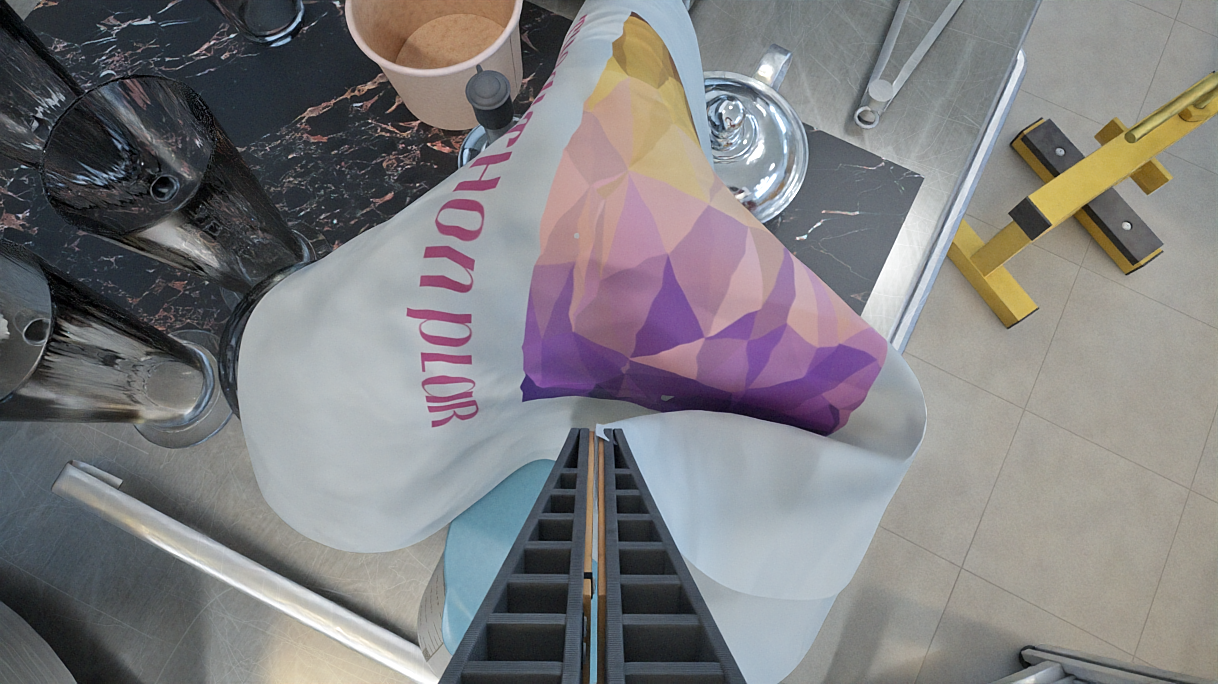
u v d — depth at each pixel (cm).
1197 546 126.3
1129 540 126.8
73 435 43.5
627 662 8.5
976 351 135.7
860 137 47.3
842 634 124.0
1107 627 123.3
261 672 40.0
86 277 45.7
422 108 45.6
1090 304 137.5
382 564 41.3
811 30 49.3
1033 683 108.8
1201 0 153.5
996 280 134.3
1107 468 129.9
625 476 13.9
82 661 40.3
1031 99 148.4
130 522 39.5
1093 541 126.9
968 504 128.9
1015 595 125.0
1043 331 136.4
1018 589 125.2
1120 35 151.8
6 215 46.9
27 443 43.4
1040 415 132.5
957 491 129.5
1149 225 141.2
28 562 41.7
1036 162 142.6
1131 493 128.7
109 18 50.5
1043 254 140.1
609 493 13.0
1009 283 134.1
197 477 42.7
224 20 50.2
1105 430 131.6
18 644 36.4
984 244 136.1
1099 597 124.6
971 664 122.4
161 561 41.6
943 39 48.9
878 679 122.2
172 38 50.0
